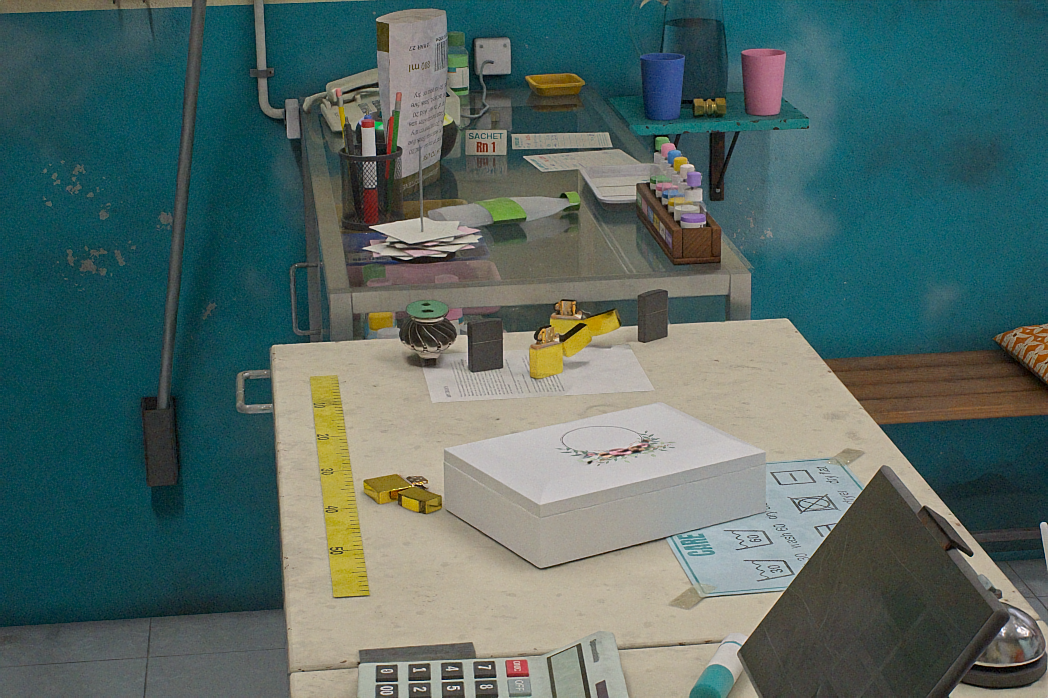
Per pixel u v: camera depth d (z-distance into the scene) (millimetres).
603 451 1964
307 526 1988
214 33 3696
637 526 1927
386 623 1785
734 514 1981
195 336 3845
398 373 2412
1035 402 3734
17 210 3740
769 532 1955
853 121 3884
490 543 1944
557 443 1986
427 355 2415
